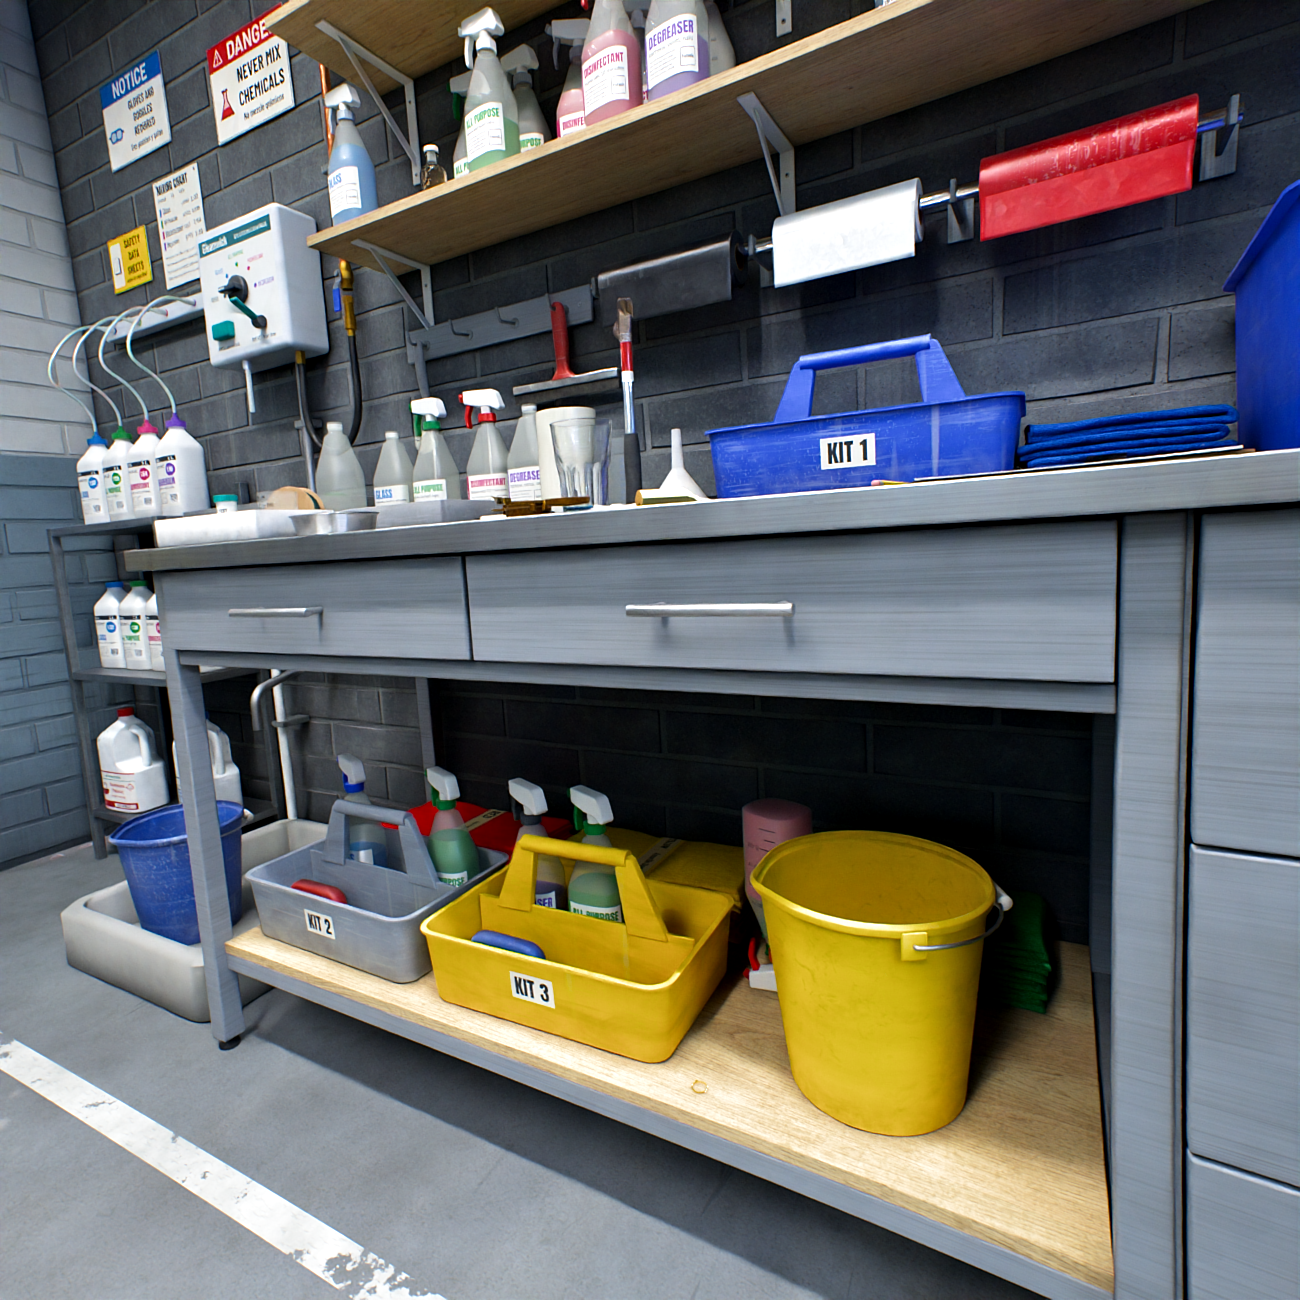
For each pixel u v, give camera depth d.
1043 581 0.612
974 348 1.192
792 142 1.266
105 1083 1.319
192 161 2.082
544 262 1.565
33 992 1.621
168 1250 0.995
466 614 0.932
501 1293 0.904
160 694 2.479
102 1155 1.161
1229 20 1.002
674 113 1.158
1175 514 0.571
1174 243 1.053
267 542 1.073
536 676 0.905
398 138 1.646
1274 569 0.540
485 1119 1.174
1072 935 1.230
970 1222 0.743
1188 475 0.541
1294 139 0.985
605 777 1.657
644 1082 0.948
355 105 1.530
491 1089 1.238
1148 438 0.894
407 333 1.679
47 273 2.383
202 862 1.330
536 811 1.221
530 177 1.330
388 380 1.824
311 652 1.086
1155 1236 0.646
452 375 1.723
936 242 1.196
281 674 1.890
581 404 1.562
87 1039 1.445
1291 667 0.542
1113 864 0.640
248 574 1.137
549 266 1.560
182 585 1.228
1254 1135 0.593
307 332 1.841
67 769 2.438
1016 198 1.034
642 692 1.581
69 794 2.443
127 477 2.156
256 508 1.780
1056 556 0.605
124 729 2.258
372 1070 1.302
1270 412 0.819
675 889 1.222
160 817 1.848
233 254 1.857
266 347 1.845
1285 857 0.566
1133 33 1.049
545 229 1.551
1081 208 1.000
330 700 2.089
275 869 1.425
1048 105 1.106
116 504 2.170
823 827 1.423
